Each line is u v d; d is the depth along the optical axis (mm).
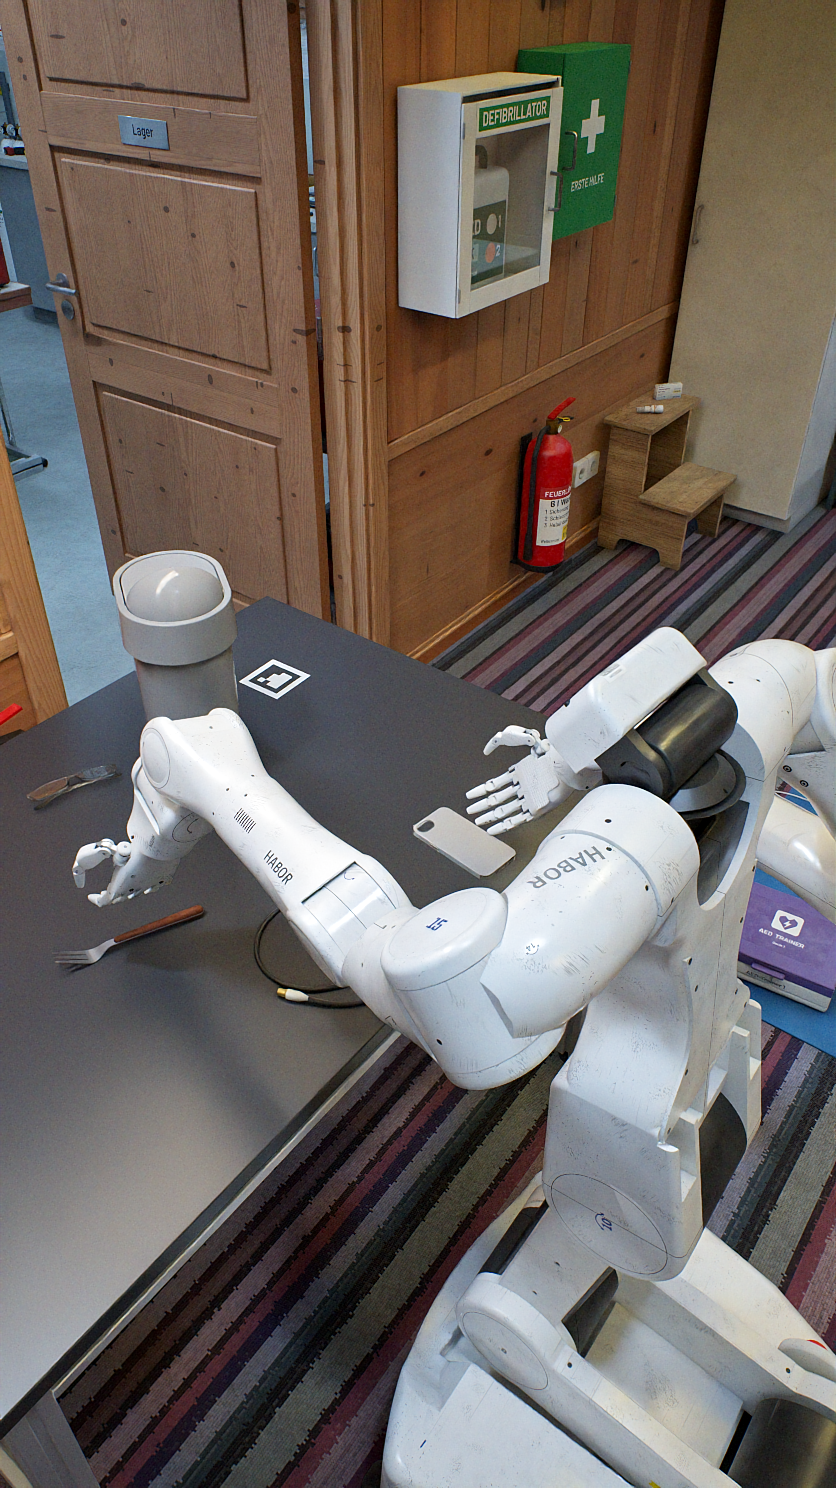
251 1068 1230
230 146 2408
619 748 762
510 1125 2043
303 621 2030
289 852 970
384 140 2332
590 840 723
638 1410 1226
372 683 1863
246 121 2348
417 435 2838
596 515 3999
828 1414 1242
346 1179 1953
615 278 3429
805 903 2393
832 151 3298
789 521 4051
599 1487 1246
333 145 2283
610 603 3645
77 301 3000
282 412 2725
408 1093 2098
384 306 2517
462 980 659
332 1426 1630
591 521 3975
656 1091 897
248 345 2687
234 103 2358
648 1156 917
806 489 4066
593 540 4025
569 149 2678
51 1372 973
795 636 3480
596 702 751
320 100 2261
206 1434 1620
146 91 2492
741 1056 1010
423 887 1465
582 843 721
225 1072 1225
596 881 694
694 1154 938
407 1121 2049
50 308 6063
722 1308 1322
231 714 1139
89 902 1439
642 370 3854
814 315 3567
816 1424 1222
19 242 5940
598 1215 1016
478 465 3167
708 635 3482
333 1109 2069
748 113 3387
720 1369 1339
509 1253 1273
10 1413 944
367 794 1623
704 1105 989
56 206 2857
